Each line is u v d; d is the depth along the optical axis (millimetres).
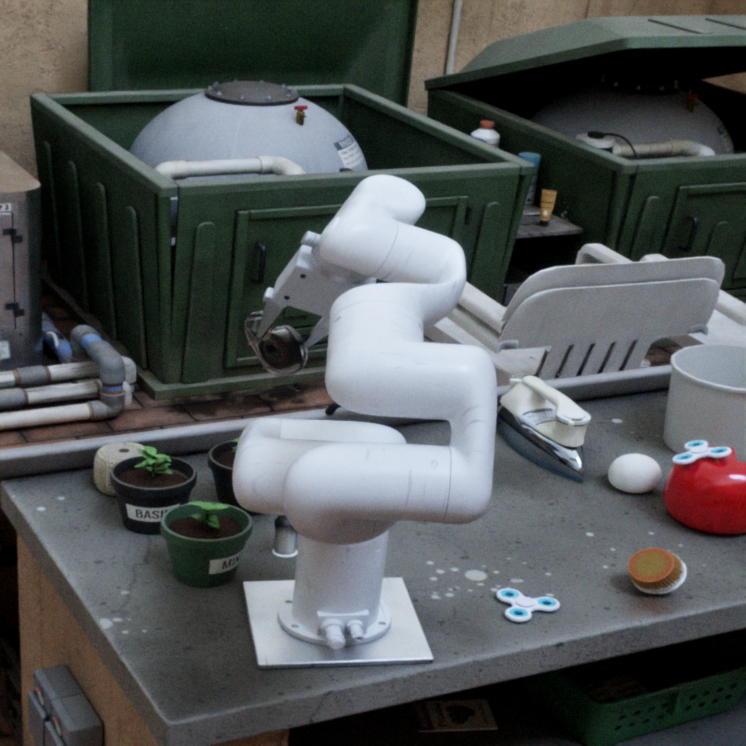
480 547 1974
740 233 4548
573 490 2147
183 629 1748
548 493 2133
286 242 3947
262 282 3940
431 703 2224
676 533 2045
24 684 2252
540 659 1781
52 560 1886
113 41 4641
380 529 1424
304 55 5025
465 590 1870
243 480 1505
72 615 1930
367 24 5007
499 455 2240
